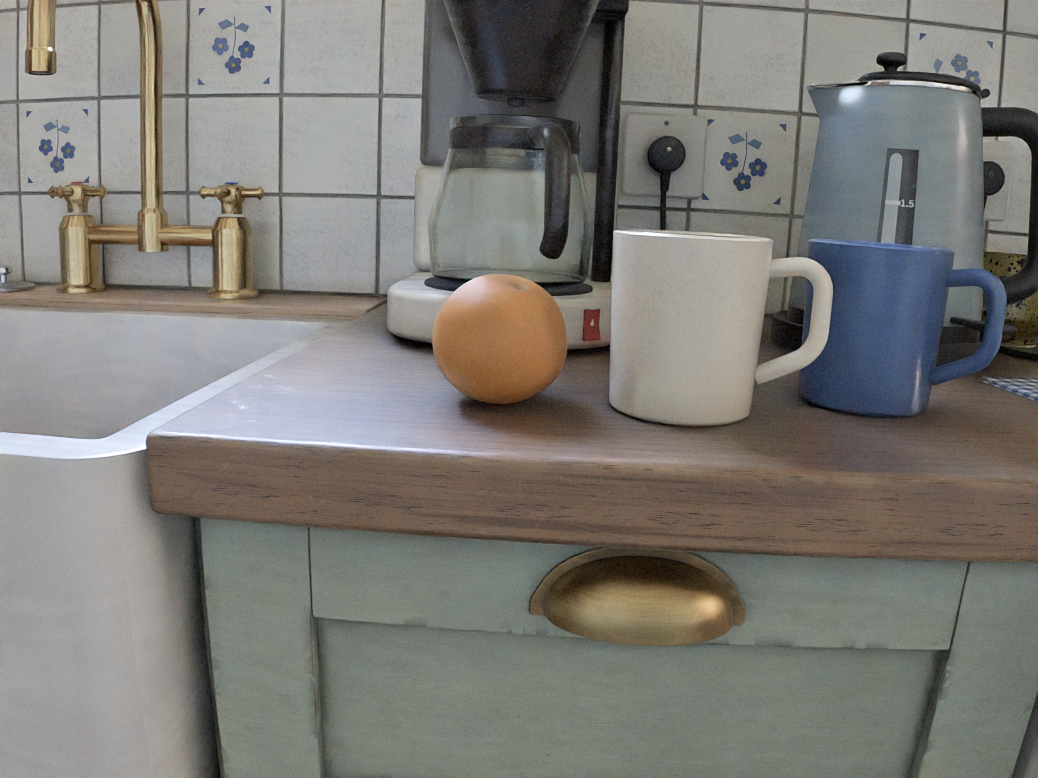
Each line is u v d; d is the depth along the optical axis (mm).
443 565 383
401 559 383
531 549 378
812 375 450
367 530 350
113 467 347
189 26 815
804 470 335
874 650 388
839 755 403
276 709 407
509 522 344
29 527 346
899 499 331
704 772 409
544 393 454
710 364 386
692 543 341
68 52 823
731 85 795
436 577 384
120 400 768
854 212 588
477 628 389
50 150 848
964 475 333
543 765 413
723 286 377
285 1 802
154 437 346
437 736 413
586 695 402
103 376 764
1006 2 759
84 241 810
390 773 420
